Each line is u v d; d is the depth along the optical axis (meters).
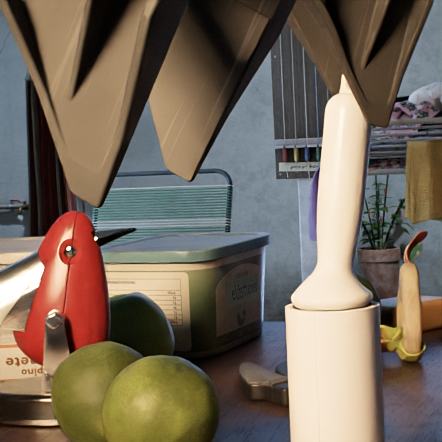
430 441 0.814
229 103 0.466
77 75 0.397
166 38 0.383
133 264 1.155
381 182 6.145
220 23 0.463
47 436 0.879
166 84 0.474
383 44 0.686
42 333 0.920
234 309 1.197
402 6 0.685
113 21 0.391
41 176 5.079
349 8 0.677
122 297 1.038
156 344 1.026
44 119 5.063
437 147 2.935
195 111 0.471
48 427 0.907
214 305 1.156
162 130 0.477
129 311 1.025
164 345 1.033
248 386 0.965
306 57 4.906
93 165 0.405
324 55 0.715
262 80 6.247
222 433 0.863
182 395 0.734
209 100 0.468
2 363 1.089
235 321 1.201
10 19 0.397
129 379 0.743
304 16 0.710
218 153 6.334
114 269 1.164
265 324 1.345
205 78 0.468
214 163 6.344
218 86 0.466
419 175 2.929
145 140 6.423
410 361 1.082
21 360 1.089
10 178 6.624
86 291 0.920
